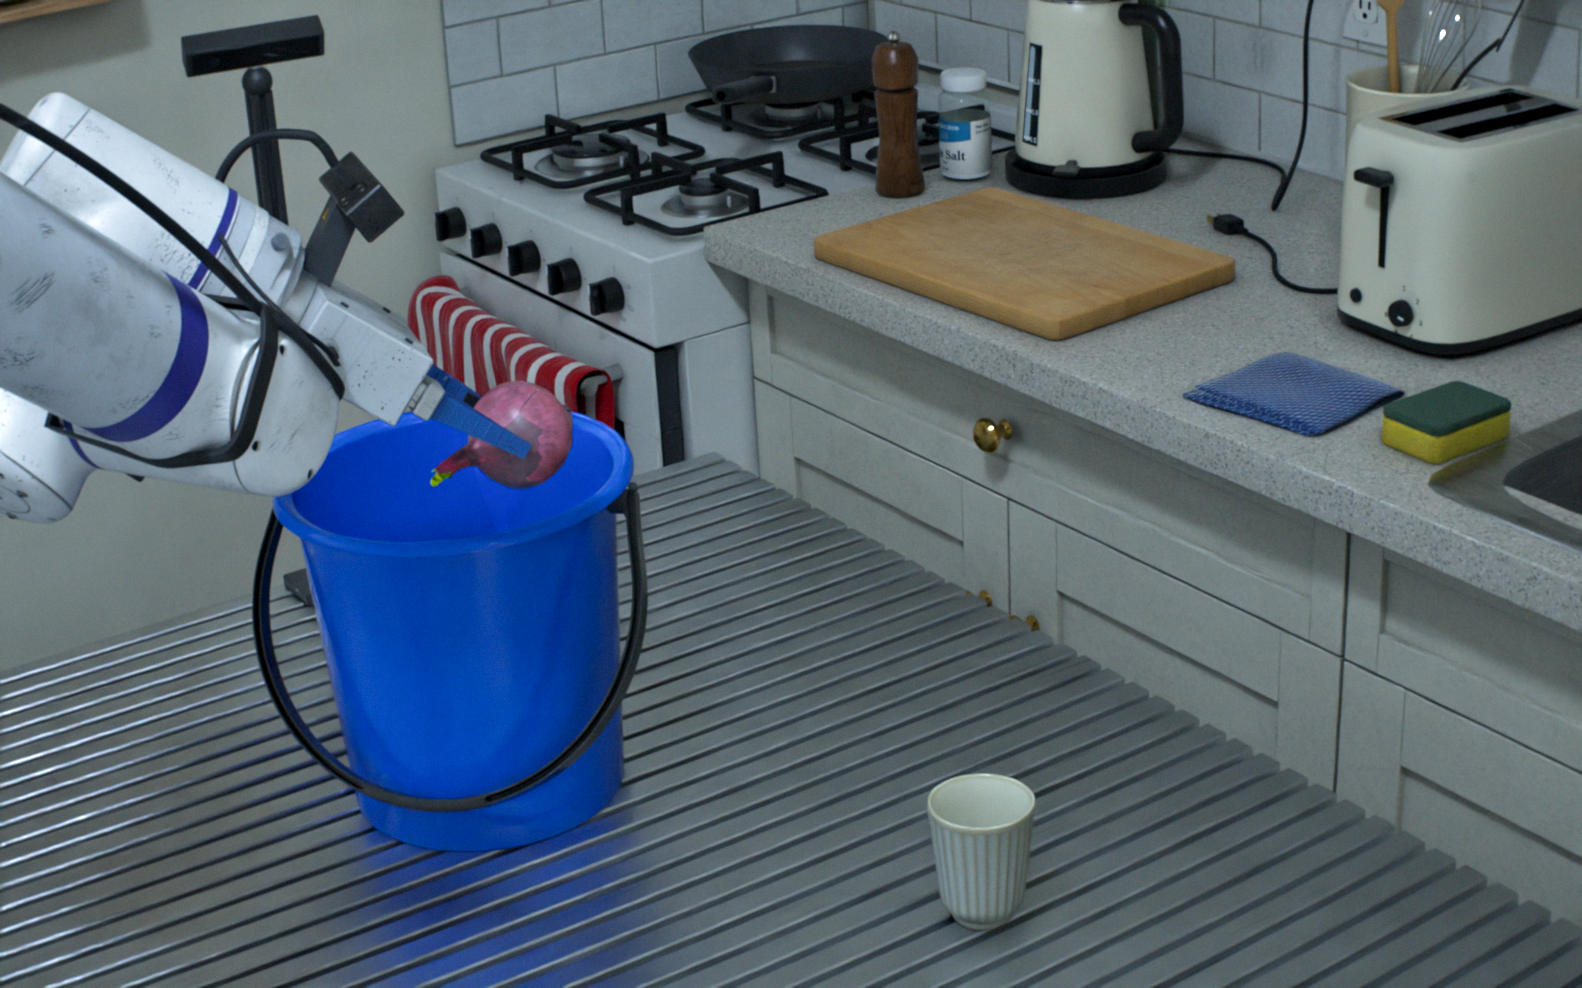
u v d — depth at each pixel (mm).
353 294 1564
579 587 1709
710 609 2122
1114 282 2194
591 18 2977
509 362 2631
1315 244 2342
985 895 1599
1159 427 1961
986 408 2260
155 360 1226
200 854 1764
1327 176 2561
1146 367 2048
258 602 1780
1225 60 2653
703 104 3034
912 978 1574
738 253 2454
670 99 3087
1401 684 1865
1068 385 2050
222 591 2913
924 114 2919
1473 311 2009
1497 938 1564
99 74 2623
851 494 2504
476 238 2750
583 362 2650
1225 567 2014
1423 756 1863
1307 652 1952
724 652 2034
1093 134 2506
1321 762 1971
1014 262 2264
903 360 2356
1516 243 2009
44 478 1358
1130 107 2511
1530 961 1535
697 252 2508
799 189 2688
